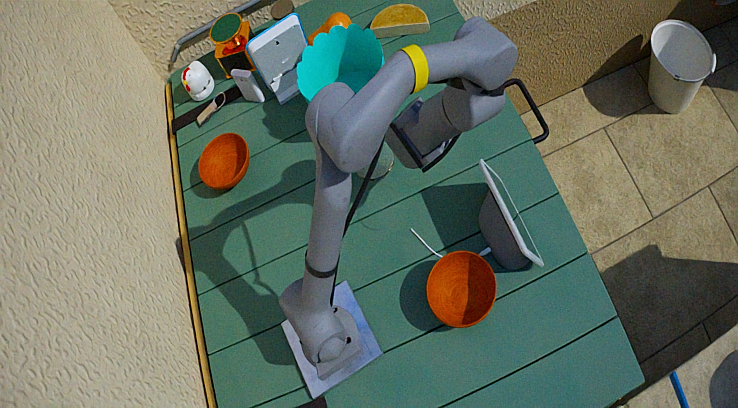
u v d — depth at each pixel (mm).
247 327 991
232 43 1204
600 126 1999
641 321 1659
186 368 962
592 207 1874
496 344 873
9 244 563
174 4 1222
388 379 892
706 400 810
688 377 839
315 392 897
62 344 612
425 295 939
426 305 931
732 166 1781
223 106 1240
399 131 865
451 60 614
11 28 678
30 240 614
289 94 1187
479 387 851
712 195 1763
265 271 1032
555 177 1959
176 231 1156
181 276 1099
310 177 1097
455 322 879
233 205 1114
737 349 827
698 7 1913
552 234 928
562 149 1999
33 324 563
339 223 671
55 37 830
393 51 1187
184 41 1296
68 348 623
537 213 951
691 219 1750
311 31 1274
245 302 1014
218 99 1250
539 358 848
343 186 643
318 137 587
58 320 622
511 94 1982
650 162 1885
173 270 1068
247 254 1057
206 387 984
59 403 558
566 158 1979
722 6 1958
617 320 836
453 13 1197
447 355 886
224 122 1220
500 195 865
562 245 915
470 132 1054
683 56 1916
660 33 1868
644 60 2074
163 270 1020
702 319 1595
